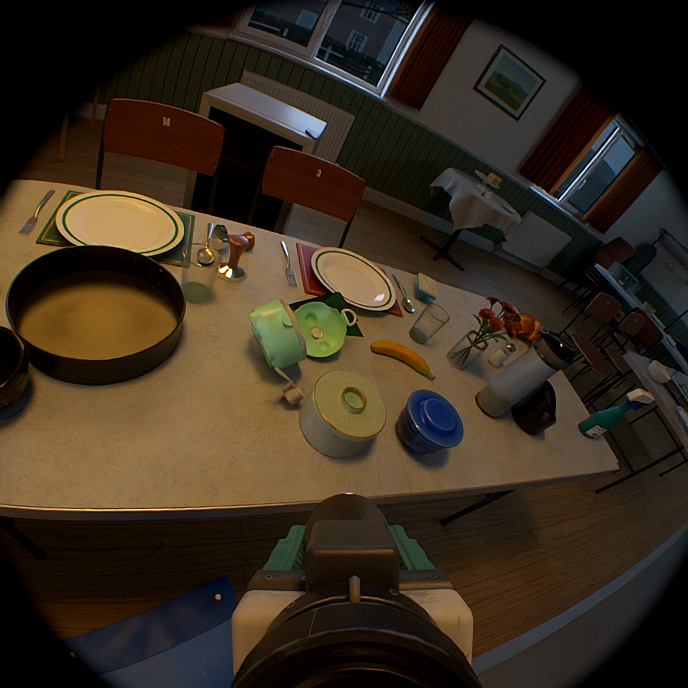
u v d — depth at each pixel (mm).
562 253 4813
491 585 1399
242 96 1314
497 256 4594
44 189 651
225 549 1062
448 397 822
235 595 992
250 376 602
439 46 2427
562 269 5098
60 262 521
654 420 3719
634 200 4066
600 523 2006
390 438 658
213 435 506
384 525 135
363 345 800
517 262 4784
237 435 523
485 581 1399
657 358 4855
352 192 1377
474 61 2629
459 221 2986
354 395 575
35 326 469
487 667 1157
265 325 542
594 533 1919
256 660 72
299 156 1232
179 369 547
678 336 4711
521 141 3336
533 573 1535
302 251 929
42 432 397
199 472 464
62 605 767
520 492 1846
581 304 5315
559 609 1464
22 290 466
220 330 636
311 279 864
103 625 790
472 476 693
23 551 791
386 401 717
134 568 915
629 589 1754
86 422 432
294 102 2642
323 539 117
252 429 540
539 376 727
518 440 843
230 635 441
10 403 369
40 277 500
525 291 4186
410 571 139
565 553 1709
